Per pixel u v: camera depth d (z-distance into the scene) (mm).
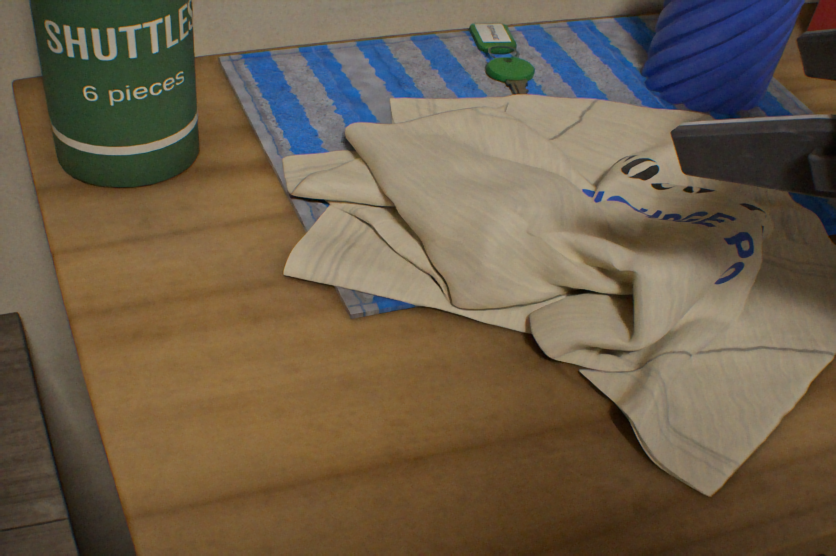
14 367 734
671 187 529
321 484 427
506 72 629
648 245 497
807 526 428
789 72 677
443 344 486
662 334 463
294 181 549
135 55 478
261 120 587
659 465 441
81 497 1013
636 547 416
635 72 651
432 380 470
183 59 502
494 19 687
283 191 553
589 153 583
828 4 679
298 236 529
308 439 442
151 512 411
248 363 469
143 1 457
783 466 449
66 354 833
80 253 510
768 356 490
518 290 487
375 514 419
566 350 472
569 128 597
